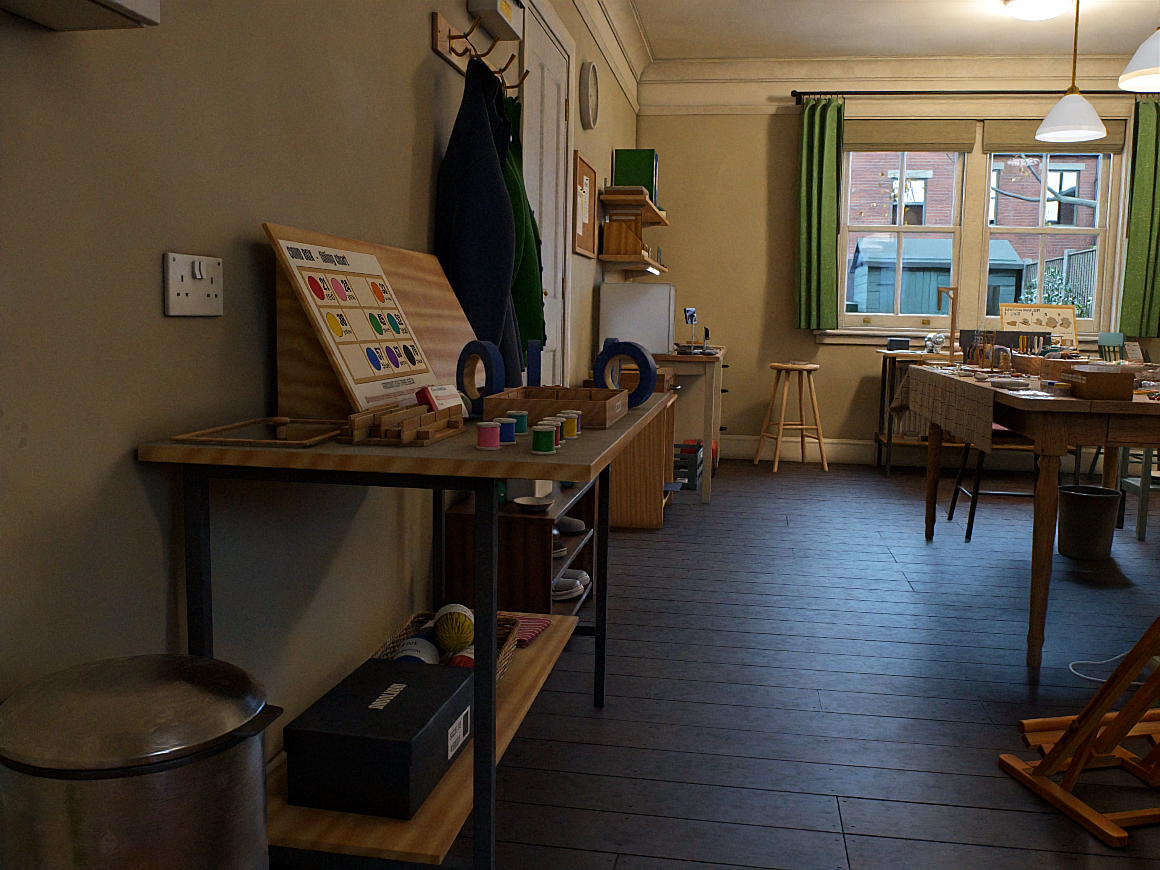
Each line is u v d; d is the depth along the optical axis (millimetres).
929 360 6461
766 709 2442
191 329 1447
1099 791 2024
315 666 1921
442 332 2175
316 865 1380
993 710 2453
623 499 4518
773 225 6621
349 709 1535
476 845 1337
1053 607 3360
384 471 1257
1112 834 1806
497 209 2530
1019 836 1843
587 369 5052
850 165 6649
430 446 1348
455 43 2599
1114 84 6187
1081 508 4030
